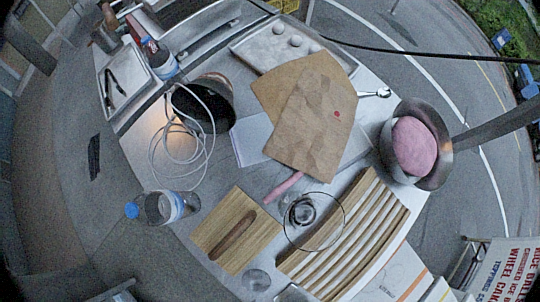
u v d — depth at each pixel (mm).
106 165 1076
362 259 267
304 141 334
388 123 305
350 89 367
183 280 884
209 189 322
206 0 328
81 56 1481
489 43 2273
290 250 284
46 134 1125
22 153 989
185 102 317
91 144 1085
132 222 973
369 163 342
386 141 304
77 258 782
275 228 289
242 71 394
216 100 367
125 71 397
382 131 341
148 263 896
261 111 366
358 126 344
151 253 921
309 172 318
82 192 991
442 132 303
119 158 1098
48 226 795
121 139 344
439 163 303
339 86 359
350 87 367
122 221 967
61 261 700
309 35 426
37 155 1028
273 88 362
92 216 944
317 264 267
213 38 426
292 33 428
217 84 276
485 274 371
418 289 385
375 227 285
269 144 342
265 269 283
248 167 335
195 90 333
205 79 272
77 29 1825
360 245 276
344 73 366
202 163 335
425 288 381
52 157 1049
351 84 368
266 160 337
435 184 273
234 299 865
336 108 350
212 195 319
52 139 1111
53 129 1148
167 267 903
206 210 311
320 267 262
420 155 287
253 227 289
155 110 365
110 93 377
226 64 399
